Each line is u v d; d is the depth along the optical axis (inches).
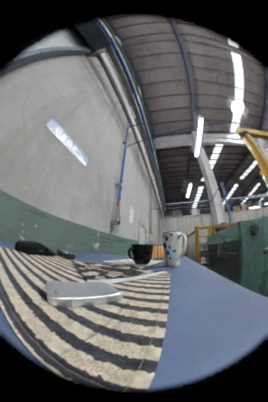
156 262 20.86
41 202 20.21
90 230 36.76
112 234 51.34
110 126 55.21
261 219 35.73
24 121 12.71
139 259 16.81
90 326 2.01
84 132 34.74
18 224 14.15
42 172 20.39
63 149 26.31
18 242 8.30
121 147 70.10
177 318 2.78
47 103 17.00
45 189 21.38
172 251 16.02
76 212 31.30
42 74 9.70
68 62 15.03
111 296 4.20
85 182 36.16
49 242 20.98
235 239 40.99
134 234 82.46
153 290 5.98
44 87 13.35
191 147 315.29
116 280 7.62
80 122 31.96
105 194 48.52
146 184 145.17
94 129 40.74
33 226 17.59
